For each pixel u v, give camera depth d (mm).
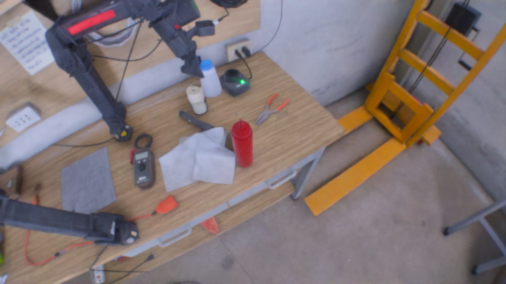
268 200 1224
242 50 882
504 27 590
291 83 853
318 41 1141
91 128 771
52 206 588
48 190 621
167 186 624
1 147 596
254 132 724
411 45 1390
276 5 832
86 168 666
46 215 351
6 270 451
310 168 962
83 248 517
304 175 1054
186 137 722
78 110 718
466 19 779
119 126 644
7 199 295
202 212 588
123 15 382
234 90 788
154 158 682
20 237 520
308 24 1004
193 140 692
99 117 797
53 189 624
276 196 1235
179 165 655
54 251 506
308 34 1060
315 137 703
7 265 461
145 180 606
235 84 803
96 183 633
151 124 764
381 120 1575
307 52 1170
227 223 1159
